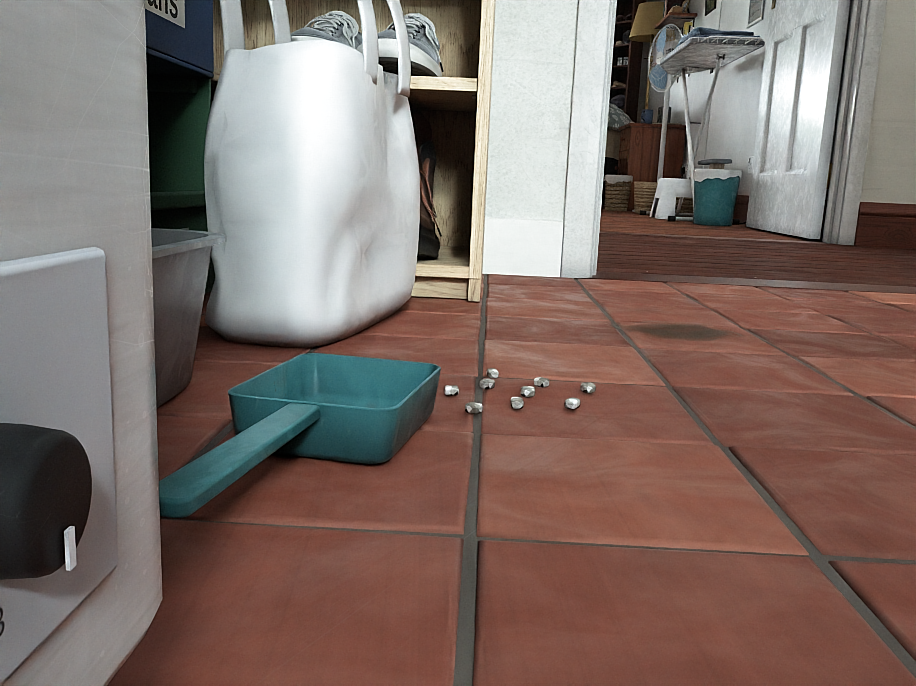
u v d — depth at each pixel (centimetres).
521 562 34.4
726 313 107.6
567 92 136.0
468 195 136.2
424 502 40.3
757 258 201.7
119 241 17.3
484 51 101.5
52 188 14.5
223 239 57.9
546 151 138.0
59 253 14.8
